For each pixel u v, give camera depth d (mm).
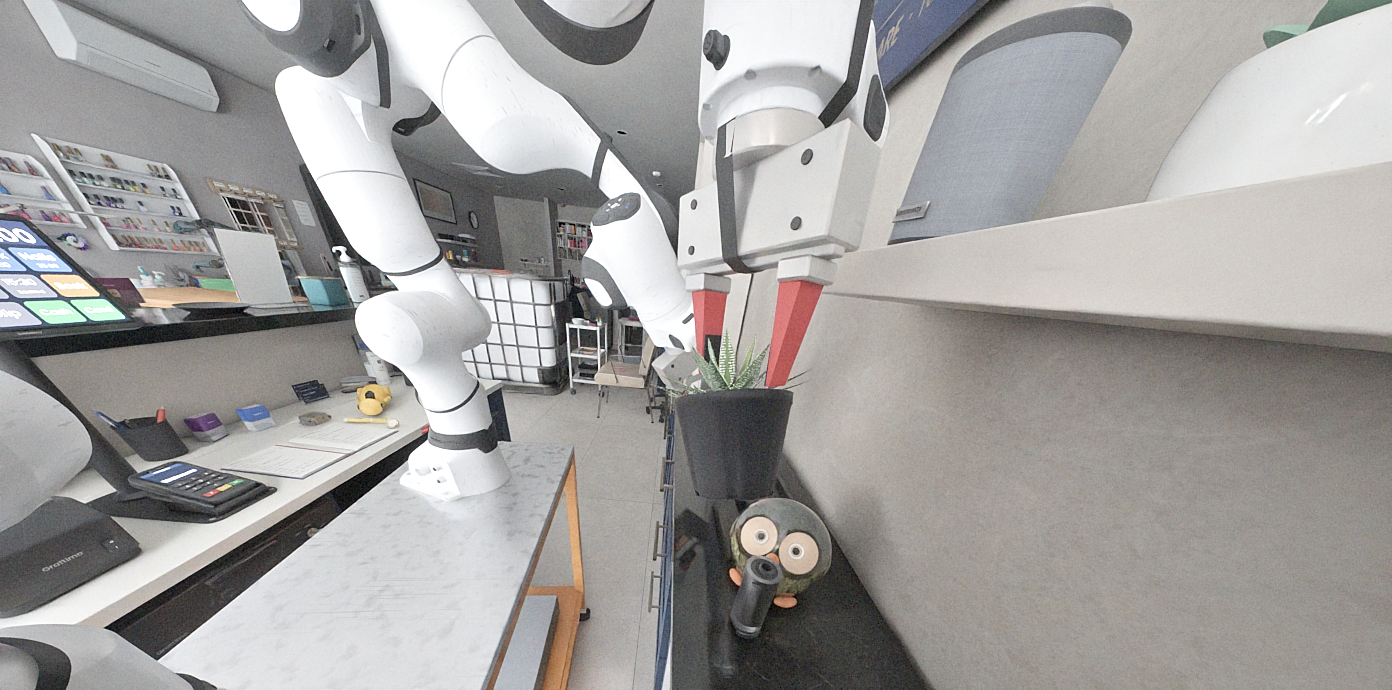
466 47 350
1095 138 280
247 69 2898
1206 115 142
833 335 702
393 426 1063
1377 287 73
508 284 3012
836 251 171
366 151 419
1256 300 88
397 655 396
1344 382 168
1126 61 264
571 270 8057
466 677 383
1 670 156
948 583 379
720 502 661
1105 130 274
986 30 397
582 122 419
